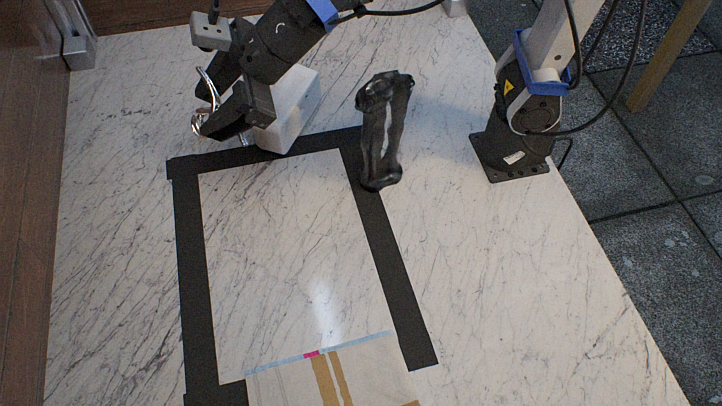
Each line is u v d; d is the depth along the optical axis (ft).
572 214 2.319
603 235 5.288
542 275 2.147
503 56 2.185
